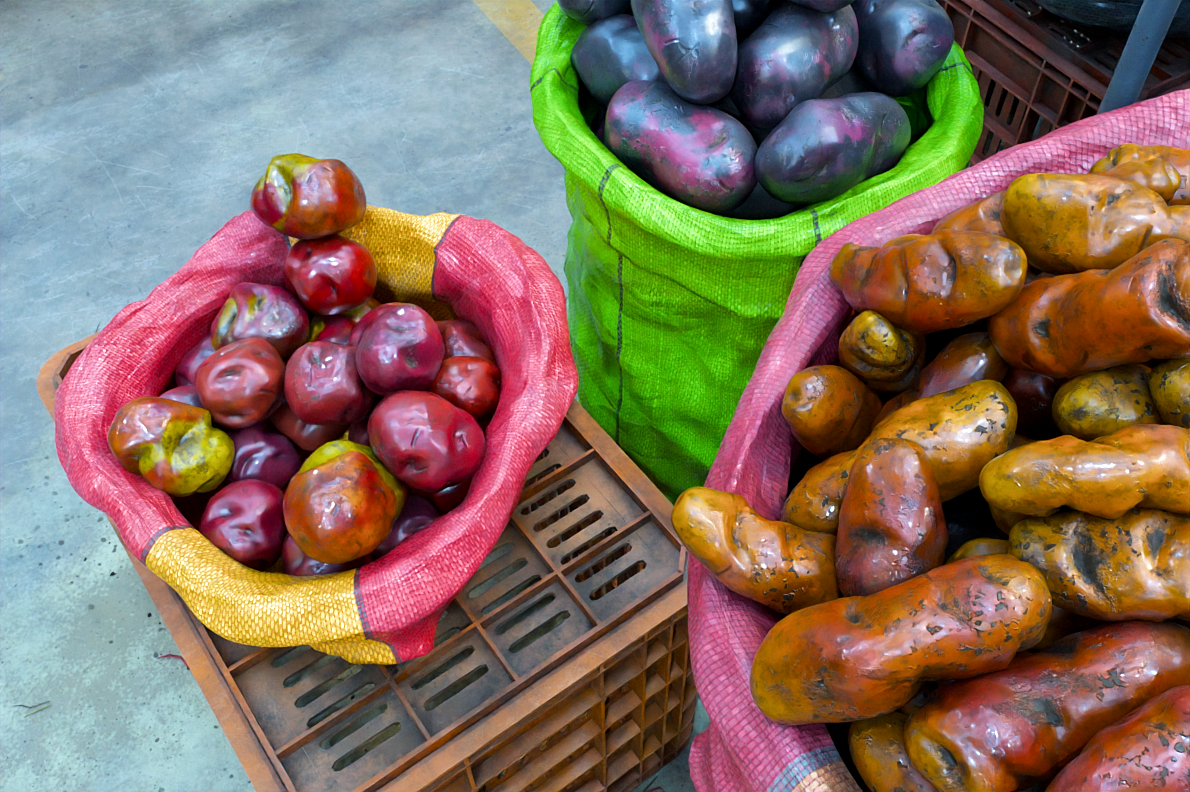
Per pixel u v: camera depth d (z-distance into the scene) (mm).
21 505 1274
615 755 1009
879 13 890
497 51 1784
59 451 821
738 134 828
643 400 1021
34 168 1627
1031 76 1284
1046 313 516
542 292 828
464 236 867
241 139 1660
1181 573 437
